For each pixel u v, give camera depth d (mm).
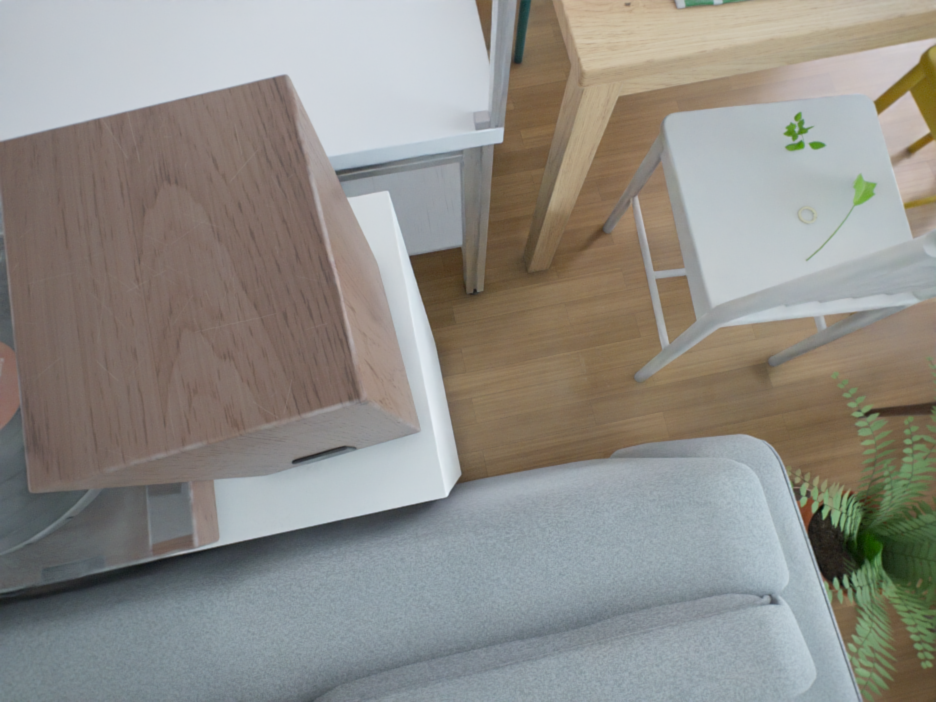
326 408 244
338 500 504
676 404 1299
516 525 494
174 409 243
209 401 244
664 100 1487
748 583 482
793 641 438
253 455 325
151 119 277
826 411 1297
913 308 1356
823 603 651
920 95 1037
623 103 1485
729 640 433
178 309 254
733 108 961
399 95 680
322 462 512
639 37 644
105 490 446
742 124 954
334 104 676
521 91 1492
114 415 243
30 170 270
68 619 475
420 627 471
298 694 460
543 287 1364
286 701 460
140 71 686
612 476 549
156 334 251
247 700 458
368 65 689
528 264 1339
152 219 264
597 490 516
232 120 277
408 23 704
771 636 435
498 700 423
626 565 483
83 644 467
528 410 1294
